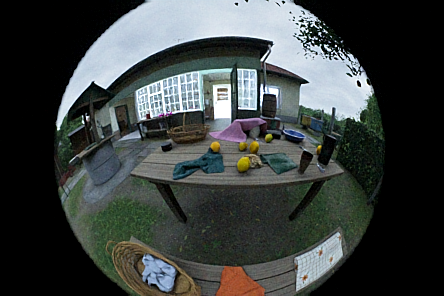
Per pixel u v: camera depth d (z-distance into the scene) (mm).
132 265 135
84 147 1957
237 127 815
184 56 2219
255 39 1469
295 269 152
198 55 2215
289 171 440
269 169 471
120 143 3469
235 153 633
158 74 2511
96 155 967
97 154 991
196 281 189
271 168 477
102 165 1120
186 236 728
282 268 195
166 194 618
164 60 2221
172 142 852
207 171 479
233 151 657
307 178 373
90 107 620
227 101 5844
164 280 135
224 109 6114
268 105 2933
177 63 2345
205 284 177
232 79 2320
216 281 197
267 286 124
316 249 182
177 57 2209
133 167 1739
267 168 479
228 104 5944
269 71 4023
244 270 243
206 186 417
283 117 5551
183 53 2136
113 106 3351
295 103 4959
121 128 6613
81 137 1716
